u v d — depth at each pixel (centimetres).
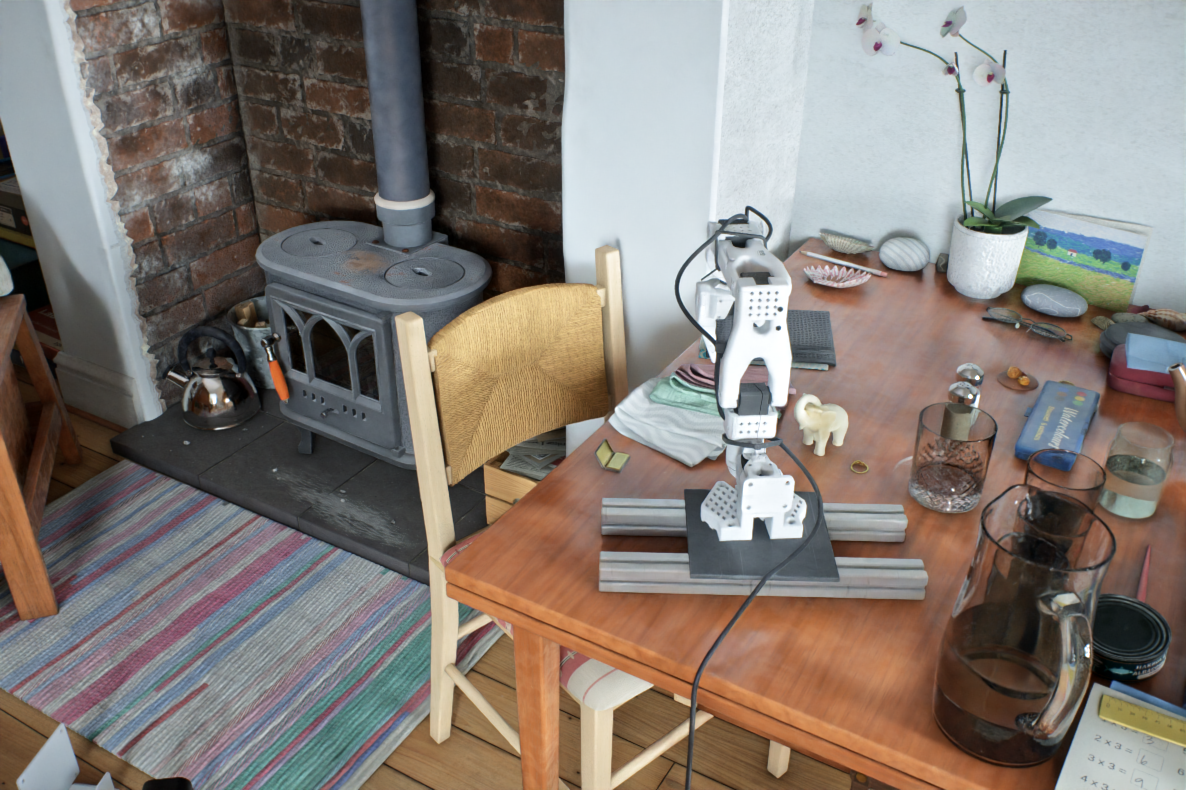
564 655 138.3
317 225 248.2
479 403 161.1
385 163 227.6
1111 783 89.8
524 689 132.6
